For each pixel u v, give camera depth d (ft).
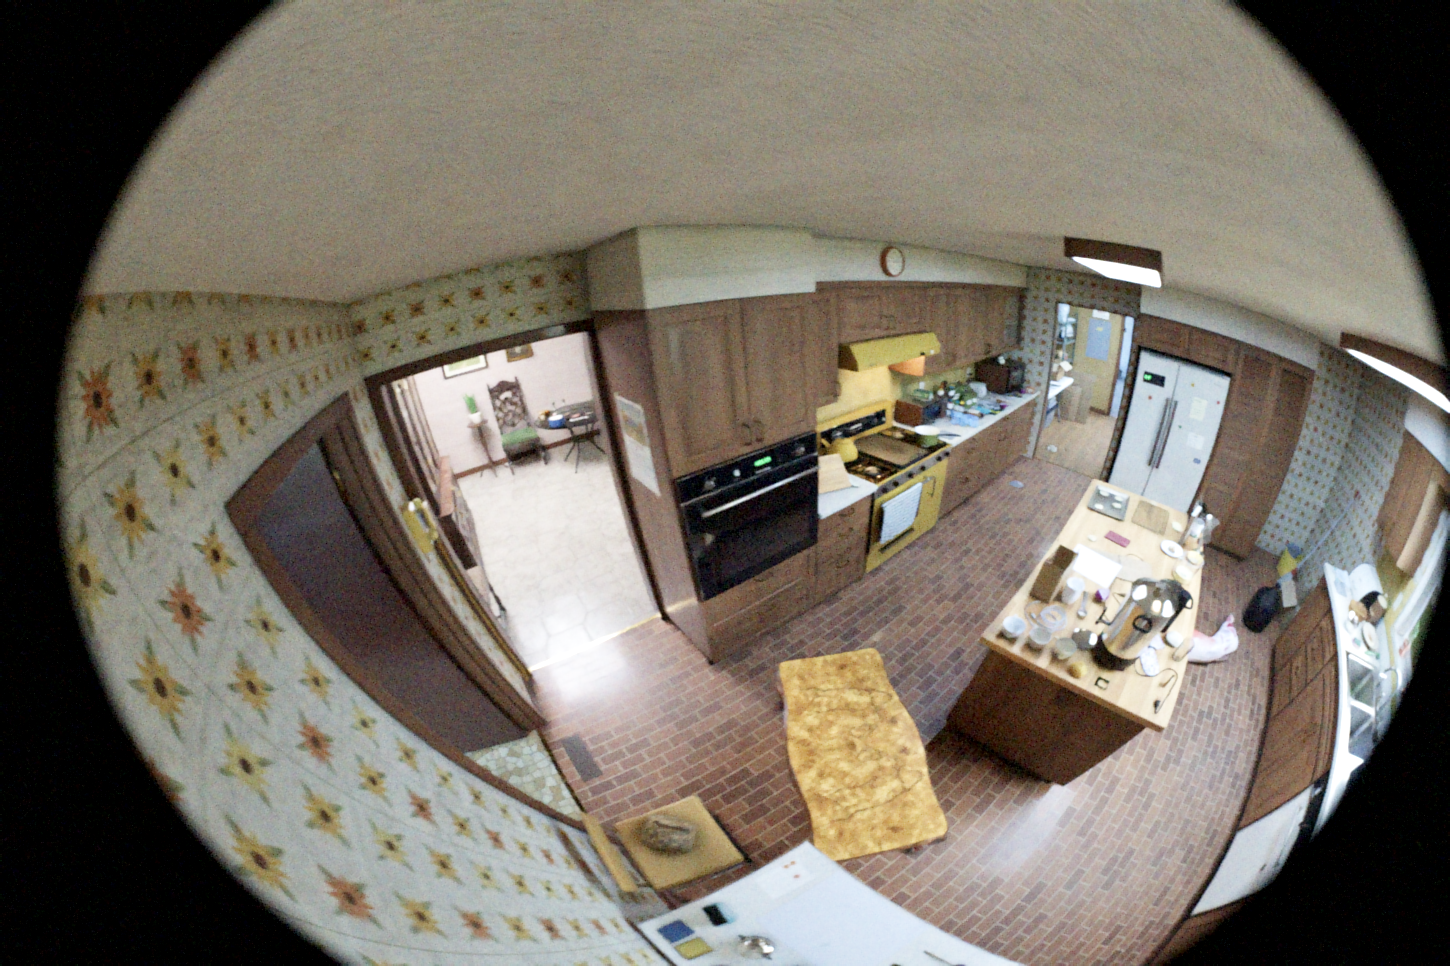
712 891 3.208
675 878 2.435
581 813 2.653
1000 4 0.289
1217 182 0.646
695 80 0.822
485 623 6.182
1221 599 6.093
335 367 2.925
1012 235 4.394
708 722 6.336
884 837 3.004
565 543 11.645
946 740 5.447
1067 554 4.801
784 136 1.418
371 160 0.680
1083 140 0.897
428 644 4.240
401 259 2.399
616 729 6.123
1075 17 0.227
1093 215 2.146
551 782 4.883
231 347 0.990
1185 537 4.890
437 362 4.609
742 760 5.572
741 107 1.070
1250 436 6.211
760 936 1.519
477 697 4.901
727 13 0.467
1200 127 0.374
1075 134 0.870
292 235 0.852
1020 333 13.233
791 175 2.174
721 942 1.497
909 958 1.062
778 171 2.066
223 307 0.846
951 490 10.943
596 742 5.815
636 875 3.167
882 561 9.675
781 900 1.996
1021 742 4.321
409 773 1.312
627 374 5.356
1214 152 0.454
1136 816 2.574
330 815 0.467
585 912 1.396
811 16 0.480
